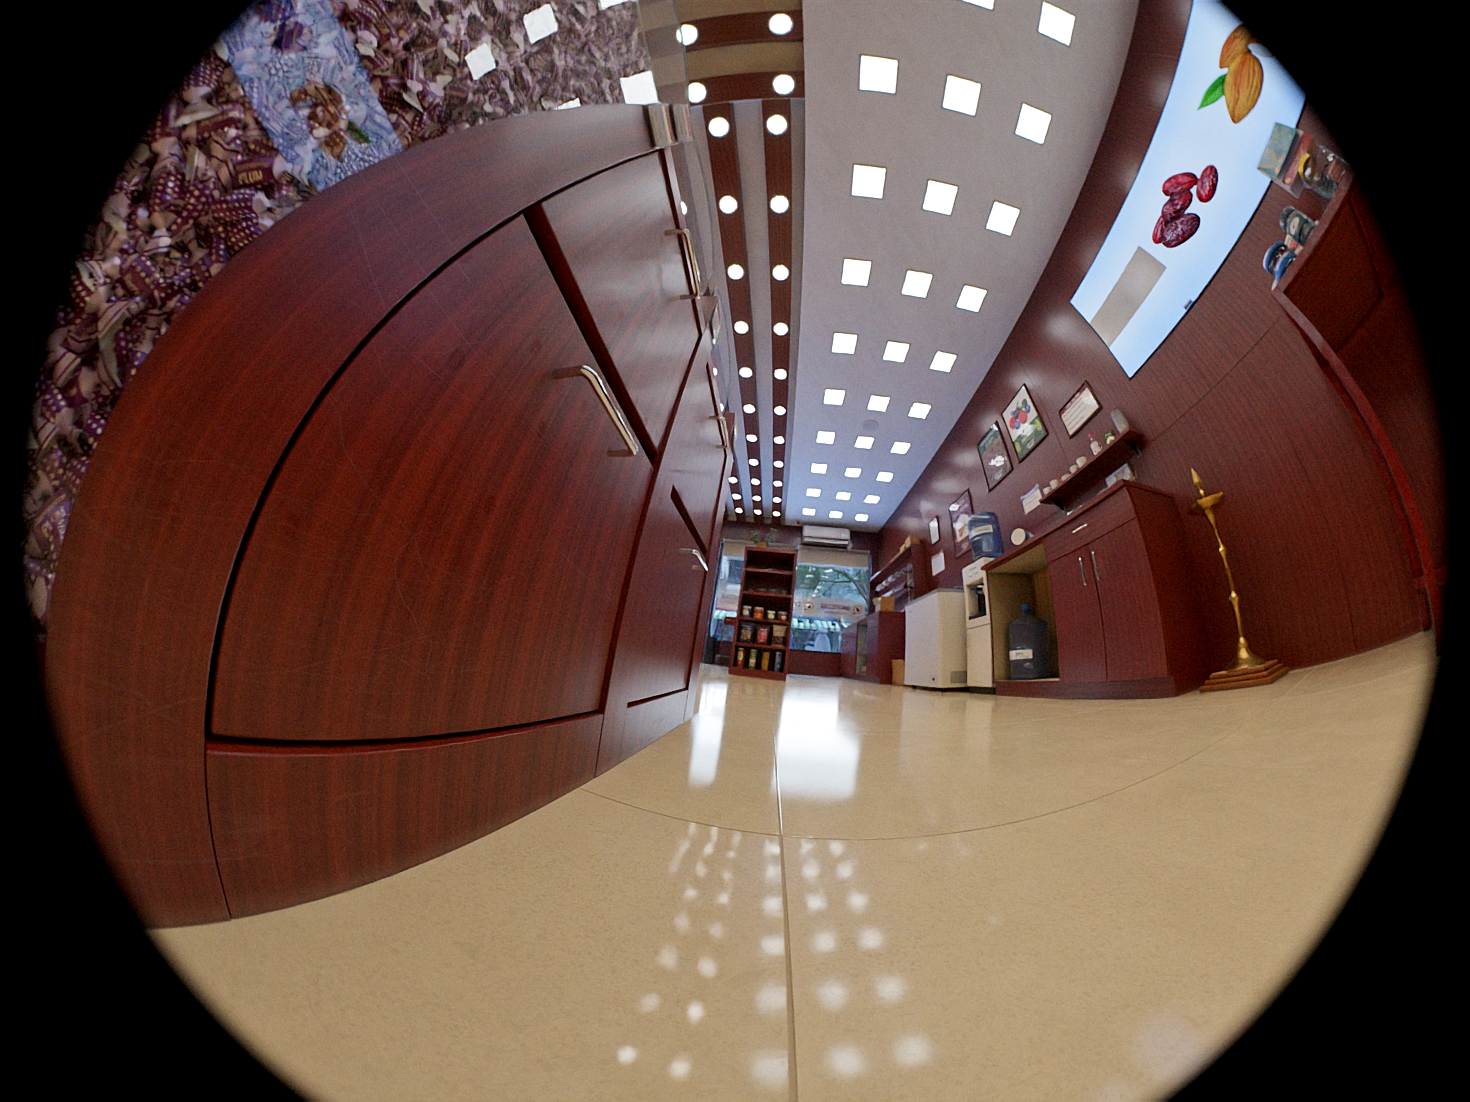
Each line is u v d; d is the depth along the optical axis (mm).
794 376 3155
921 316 2099
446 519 141
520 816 169
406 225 68
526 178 118
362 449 87
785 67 748
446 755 121
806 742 607
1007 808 222
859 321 2294
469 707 150
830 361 2748
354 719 76
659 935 94
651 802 264
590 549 299
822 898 135
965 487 2894
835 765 451
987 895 104
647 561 430
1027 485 1920
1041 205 977
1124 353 908
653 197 285
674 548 560
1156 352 701
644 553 419
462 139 66
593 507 299
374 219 52
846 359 2690
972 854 158
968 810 241
